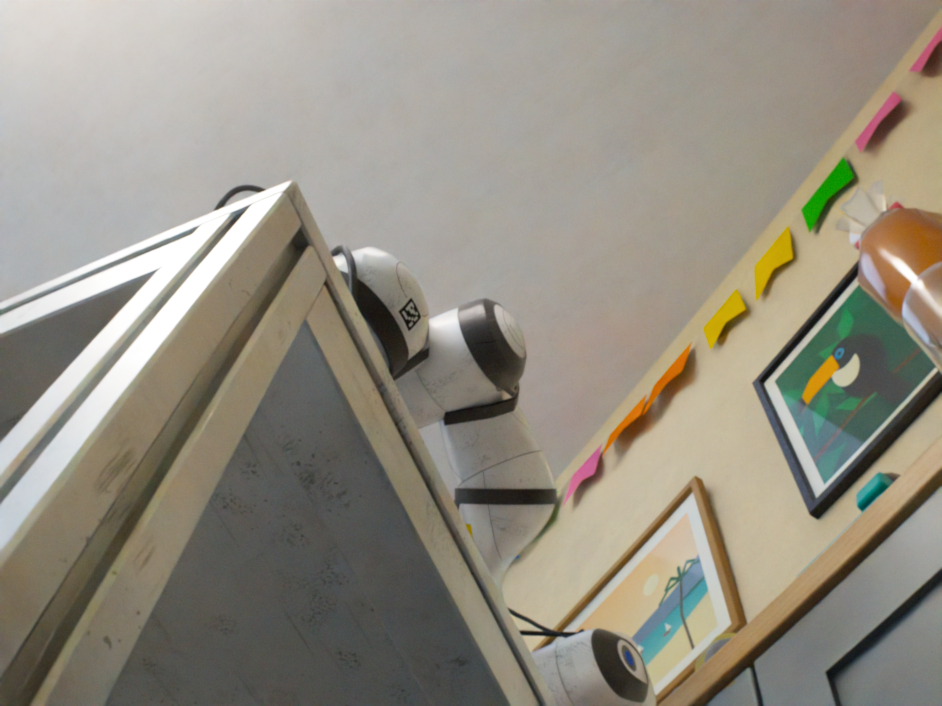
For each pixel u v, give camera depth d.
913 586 0.439
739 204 1.993
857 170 1.761
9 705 0.170
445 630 0.420
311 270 0.375
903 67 1.803
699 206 2.003
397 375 1.017
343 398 0.373
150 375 0.243
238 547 0.458
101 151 2.056
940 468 0.460
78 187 2.097
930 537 0.447
